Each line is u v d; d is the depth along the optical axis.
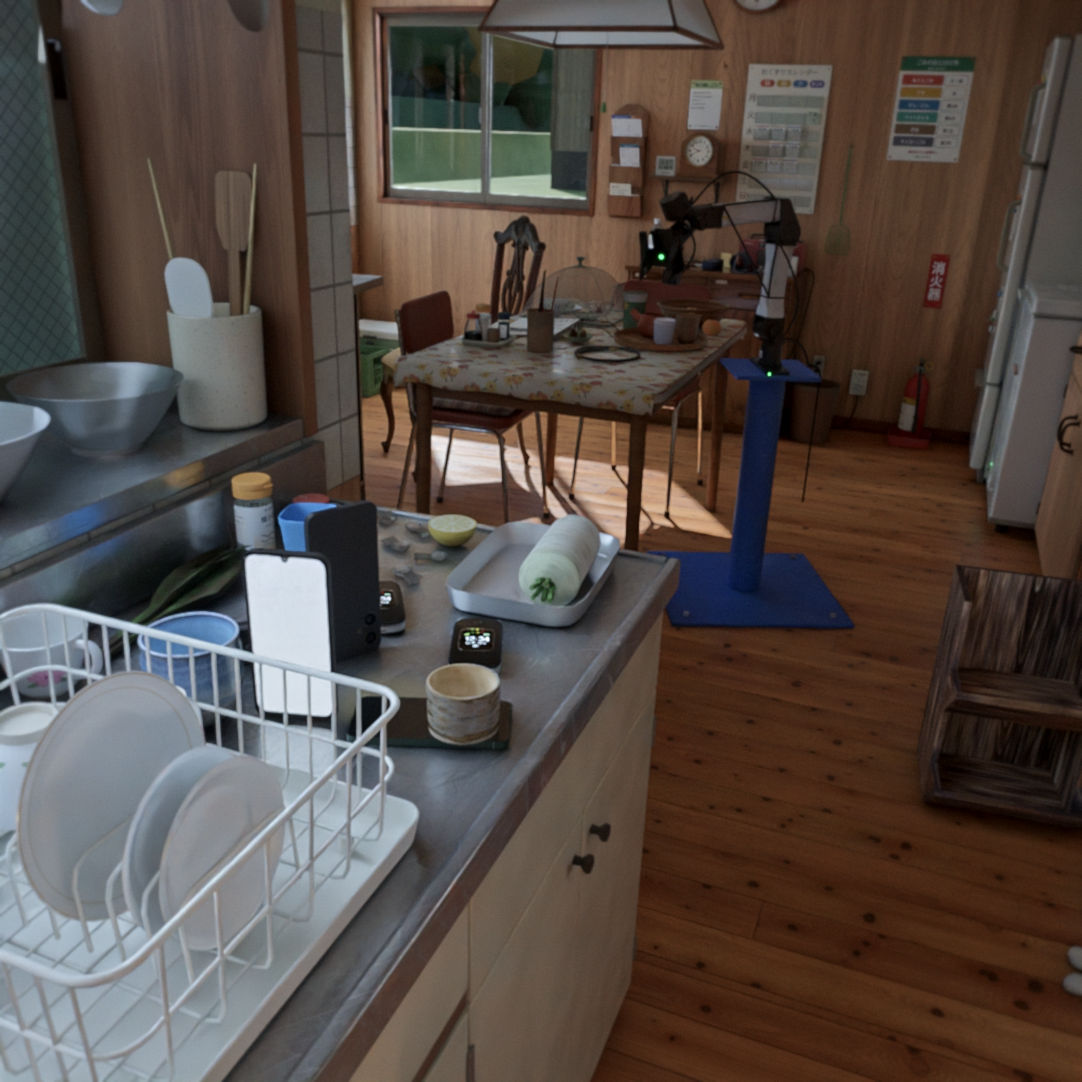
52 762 0.621
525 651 1.073
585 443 4.601
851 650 2.813
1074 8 4.073
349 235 1.454
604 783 1.195
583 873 1.173
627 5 2.606
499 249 4.222
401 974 0.672
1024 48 4.181
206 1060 0.588
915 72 4.354
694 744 2.351
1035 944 1.795
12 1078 0.573
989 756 2.305
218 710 0.807
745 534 3.054
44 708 0.790
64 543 1.055
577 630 1.122
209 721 0.897
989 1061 1.562
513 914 0.943
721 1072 1.528
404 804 0.783
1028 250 3.879
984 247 4.489
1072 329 3.367
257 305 1.380
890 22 4.326
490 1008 0.926
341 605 1.017
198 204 1.359
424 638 1.092
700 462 4.049
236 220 1.334
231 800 0.656
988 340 4.556
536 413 3.542
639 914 1.832
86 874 0.646
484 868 0.793
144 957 0.496
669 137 4.822
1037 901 1.898
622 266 5.121
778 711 2.499
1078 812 2.040
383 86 5.312
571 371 2.782
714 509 3.826
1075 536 2.719
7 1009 0.593
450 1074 0.852
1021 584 2.145
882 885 1.925
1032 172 3.776
